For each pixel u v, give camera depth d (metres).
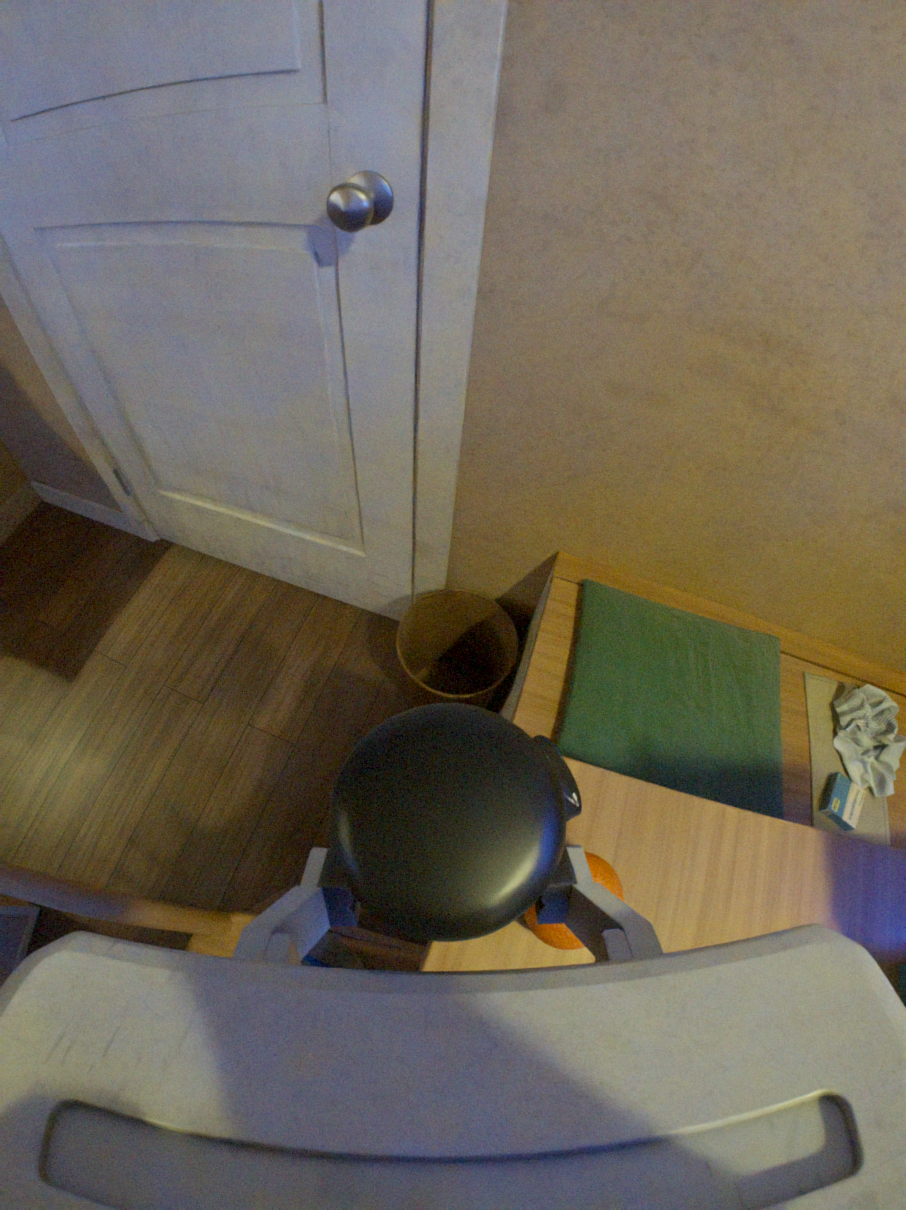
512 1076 0.068
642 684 0.655
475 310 0.539
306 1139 0.056
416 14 0.297
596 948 0.116
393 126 0.391
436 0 0.276
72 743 1.006
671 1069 0.066
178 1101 0.059
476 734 0.108
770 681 0.672
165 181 0.488
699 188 0.354
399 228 0.483
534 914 0.247
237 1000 0.080
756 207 0.347
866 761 0.617
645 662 0.674
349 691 1.140
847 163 0.282
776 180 0.321
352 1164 0.054
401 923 0.091
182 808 0.959
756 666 0.683
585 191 0.394
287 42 0.337
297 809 0.984
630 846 0.303
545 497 0.746
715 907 0.280
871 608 0.663
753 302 0.418
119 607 1.217
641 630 0.706
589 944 0.118
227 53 0.352
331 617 1.245
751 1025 0.071
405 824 0.098
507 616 0.954
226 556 1.282
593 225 0.418
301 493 0.955
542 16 0.276
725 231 0.376
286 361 0.697
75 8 0.305
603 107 0.326
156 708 1.076
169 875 0.880
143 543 1.340
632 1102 0.061
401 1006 0.082
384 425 0.738
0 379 0.949
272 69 0.363
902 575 0.591
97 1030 0.068
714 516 0.656
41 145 0.457
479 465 0.739
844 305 0.378
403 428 0.731
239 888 0.883
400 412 0.707
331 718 1.101
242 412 0.818
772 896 0.283
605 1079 0.066
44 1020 0.067
